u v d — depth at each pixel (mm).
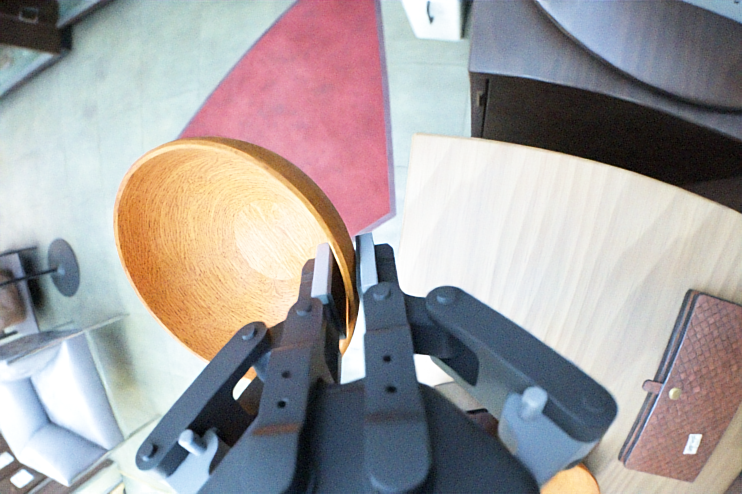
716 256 185
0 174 1457
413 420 64
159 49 865
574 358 286
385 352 78
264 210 142
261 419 78
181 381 1775
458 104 748
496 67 247
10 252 1523
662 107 199
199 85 924
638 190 192
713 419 232
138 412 2090
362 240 115
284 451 69
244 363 99
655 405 254
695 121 190
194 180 122
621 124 278
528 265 262
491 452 65
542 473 66
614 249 224
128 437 1787
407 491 59
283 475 66
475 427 70
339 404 81
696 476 264
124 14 789
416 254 295
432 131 818
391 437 64
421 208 271
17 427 1563
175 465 93
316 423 81
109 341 1842
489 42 233
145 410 2046
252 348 99
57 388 1451
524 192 232
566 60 215
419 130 829
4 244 1781
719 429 233
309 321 98
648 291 228
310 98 862
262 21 741
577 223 227
